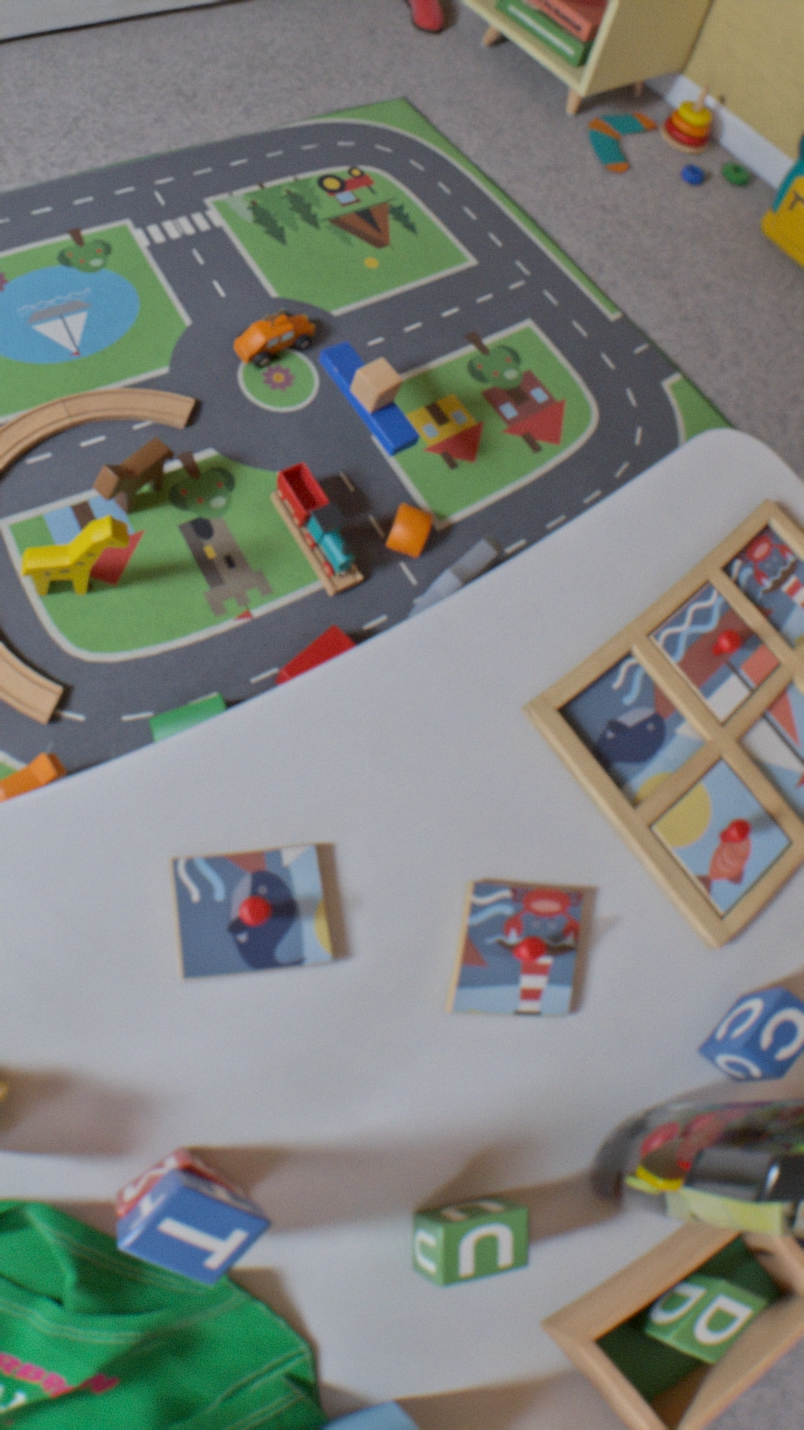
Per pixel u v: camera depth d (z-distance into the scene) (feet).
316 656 2.655
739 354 3.972
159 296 4.092
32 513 3.161
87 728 2.528
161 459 3.136
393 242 4.483
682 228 4.737
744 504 1.604
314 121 5.273
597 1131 0.657
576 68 5.380
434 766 1.209
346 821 1.138
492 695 1.307
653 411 3.664
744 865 0.979
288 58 5.852
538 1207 0.554
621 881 1.019
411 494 3.318
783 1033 0.653
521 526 3.202
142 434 3.486
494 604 1.448
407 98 5.582
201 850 1.097
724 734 1.181
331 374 3.442
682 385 3.787
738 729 1.185
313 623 2.874
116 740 2.502
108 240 4.361
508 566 1.512
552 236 4.620
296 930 0.983
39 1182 0.640
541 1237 0.500
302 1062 0.823
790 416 3.651
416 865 1.076
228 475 3.357
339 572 2.952
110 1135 0.718
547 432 3.571
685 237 4.674
